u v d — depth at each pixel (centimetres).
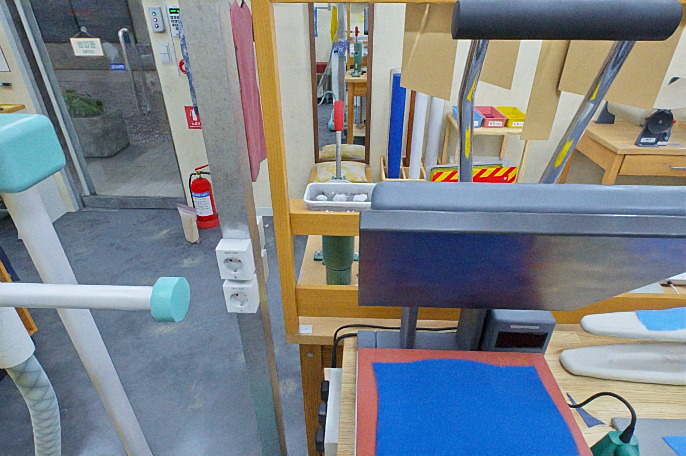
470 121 38.8
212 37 61.8
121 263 261.6
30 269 255.7
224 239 80.5
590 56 68.9
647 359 82.4
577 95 263.0
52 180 306.9
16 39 263.0
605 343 89.3
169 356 194.7
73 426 163.2
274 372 106.5
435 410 58.1
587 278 41.6
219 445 156.5
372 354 67.3
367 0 62.7
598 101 37.1
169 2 244.3
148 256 268.6
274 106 70.9
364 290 50.3
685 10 64.9
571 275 40.7
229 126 68.9
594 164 286.6
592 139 248.9
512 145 281.8
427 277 43.3
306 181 301.9
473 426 56.0
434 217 30.9
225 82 65.2
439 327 101.8
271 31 64.8
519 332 68.5
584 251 33.6
